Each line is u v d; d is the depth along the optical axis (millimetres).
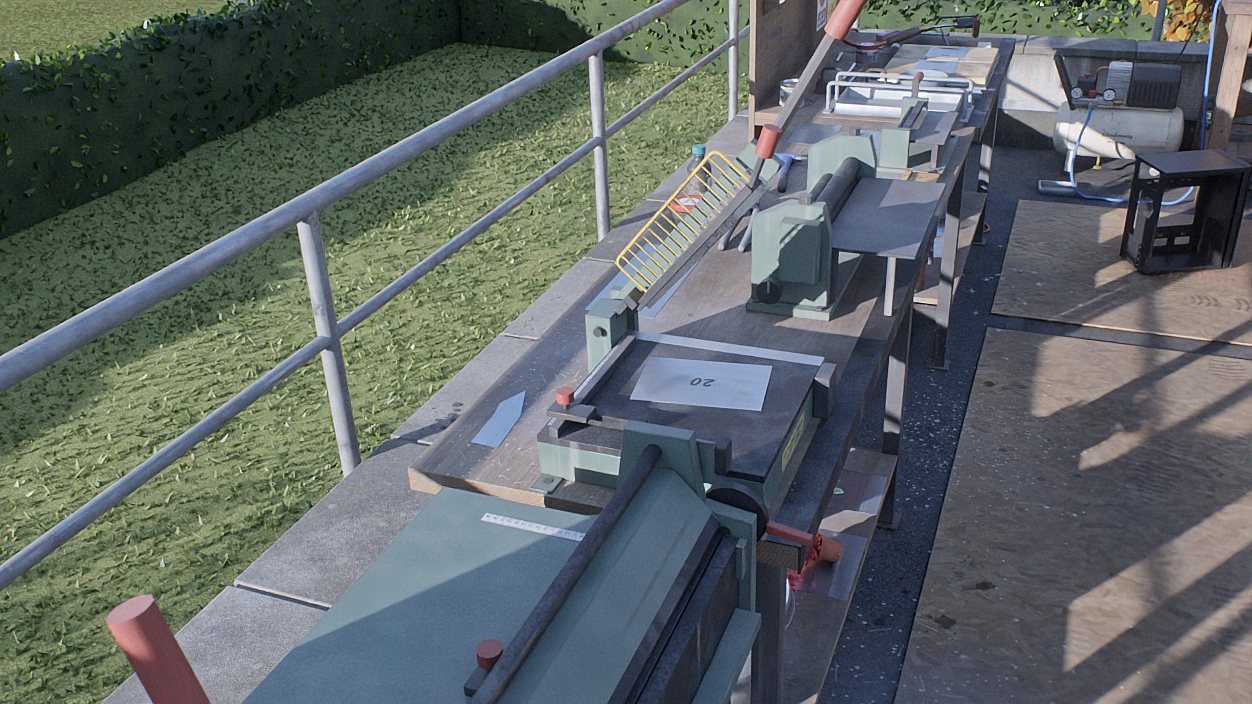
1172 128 4916
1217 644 2429
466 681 1169
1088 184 5062
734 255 2364
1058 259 4302
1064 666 2386
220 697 1715
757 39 3323
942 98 3404
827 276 2049
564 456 1617
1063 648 2434
